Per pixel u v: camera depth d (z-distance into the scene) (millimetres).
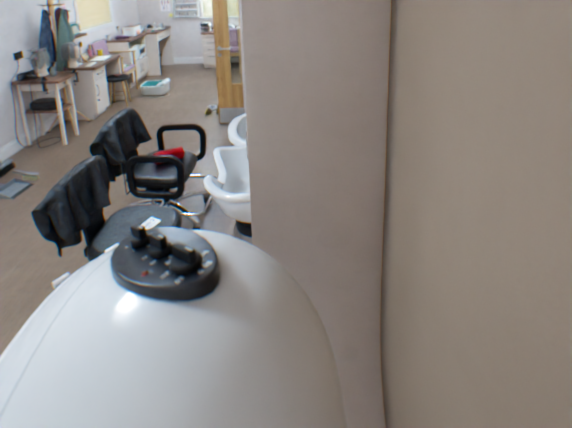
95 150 2631
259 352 330
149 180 2659
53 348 377
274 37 784
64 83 4406
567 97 302
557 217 322
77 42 5662
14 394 376
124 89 5608
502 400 450
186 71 7607
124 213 2240
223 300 359
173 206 2859
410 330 703
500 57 388
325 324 929
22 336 458
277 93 810
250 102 818
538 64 332
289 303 386
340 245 880
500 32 387
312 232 877
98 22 6375
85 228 2041
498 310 419
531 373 393
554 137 317
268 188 859
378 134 816
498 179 398
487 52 413
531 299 367
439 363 591
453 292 517
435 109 556
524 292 374
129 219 2186
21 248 2721
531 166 346
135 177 2688
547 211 332
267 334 343
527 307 374
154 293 363
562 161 311
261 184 858
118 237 2036
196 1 7990
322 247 883
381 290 897
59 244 1936
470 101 453
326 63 789
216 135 4488
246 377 315
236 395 308
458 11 477
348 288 903
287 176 850
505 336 416
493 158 406
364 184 843
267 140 834
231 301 359
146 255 419
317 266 895
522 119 356
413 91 645
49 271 2492
